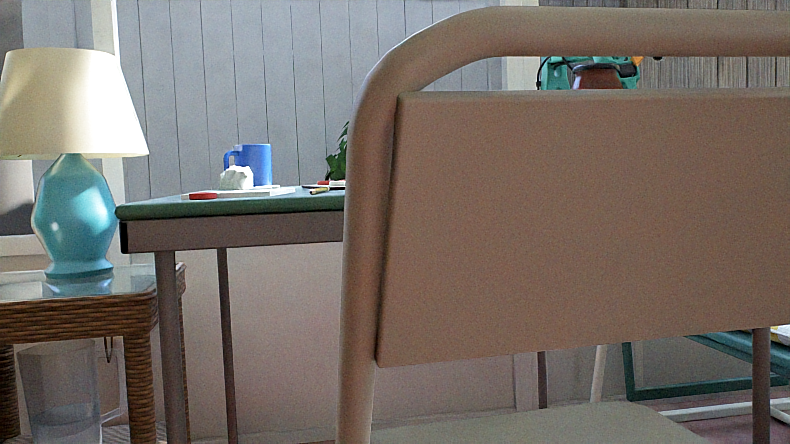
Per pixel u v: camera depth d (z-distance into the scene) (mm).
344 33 3530
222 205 735
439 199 305
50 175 1295
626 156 314
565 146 303
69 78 1235
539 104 287
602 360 1828
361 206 306
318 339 1850
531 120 291
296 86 3504
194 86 3414
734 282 384
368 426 399
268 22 3458
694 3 2587
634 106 299
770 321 413
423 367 1908
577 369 1993
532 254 337
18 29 2562
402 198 300
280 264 1818
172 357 758
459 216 313
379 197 304
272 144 3502
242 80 3454
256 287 1811
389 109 281
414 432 732
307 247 1828
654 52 297
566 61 1321
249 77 3459
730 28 297
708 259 368
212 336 1799
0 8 2484
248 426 1832
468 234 320
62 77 1231
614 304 372
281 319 1828
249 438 1815
